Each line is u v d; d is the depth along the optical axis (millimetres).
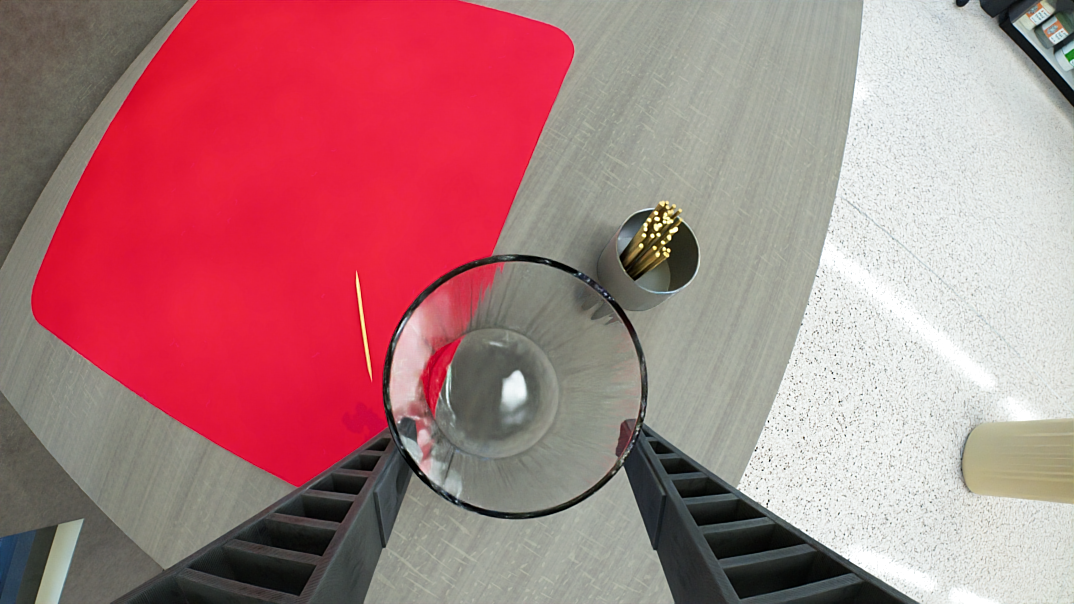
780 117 327
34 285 239
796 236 305
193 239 262
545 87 307
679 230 257
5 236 268
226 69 291
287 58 296
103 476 223
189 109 281
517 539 248
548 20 325
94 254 251
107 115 277
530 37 316
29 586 421
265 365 252
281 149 281
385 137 288
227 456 240
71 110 288
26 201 279
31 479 370
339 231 273
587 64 318
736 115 322
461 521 248
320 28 304
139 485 227
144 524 221
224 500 234
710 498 98
